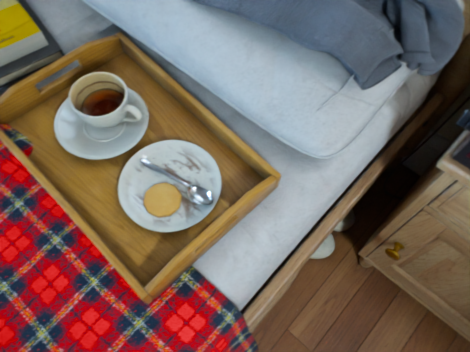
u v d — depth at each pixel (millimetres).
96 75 677
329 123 626
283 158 700
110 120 655
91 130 699
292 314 1148
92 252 625
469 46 841
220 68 662
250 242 640
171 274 571
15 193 665
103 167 676
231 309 619
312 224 757
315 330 1132
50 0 851
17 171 676
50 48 754
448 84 929
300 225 685
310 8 611
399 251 939
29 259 621
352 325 1138
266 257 653
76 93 671
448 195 689
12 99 682
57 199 612
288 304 1159
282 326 1135
